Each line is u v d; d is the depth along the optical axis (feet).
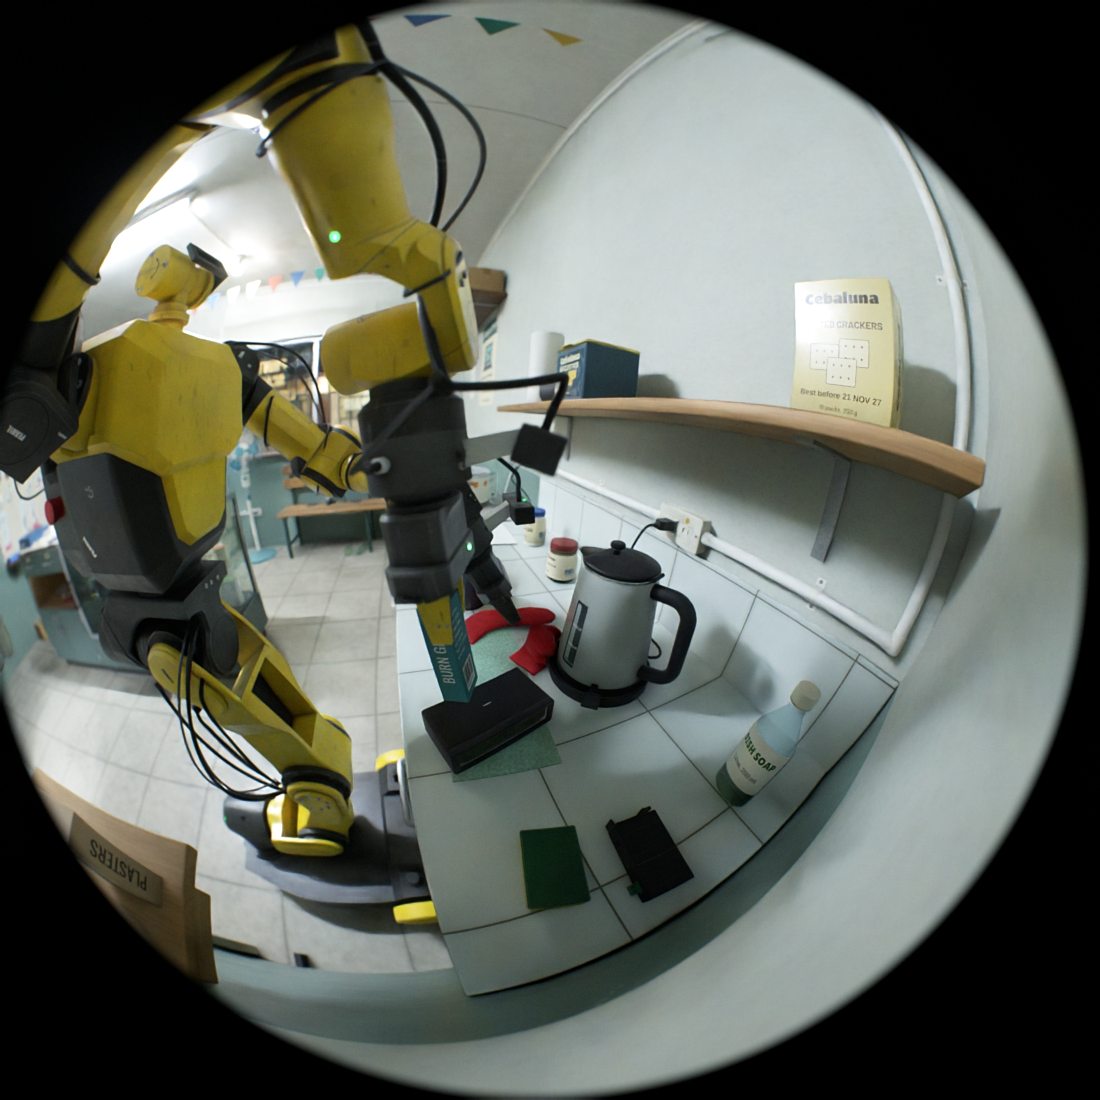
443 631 0.888
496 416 6.034
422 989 0.386
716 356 1.540
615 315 2.339
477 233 5.279
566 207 2.637
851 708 0.893
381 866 1.750
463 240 5.577
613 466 2.701
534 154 2.596
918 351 0.491
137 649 0.699
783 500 1.317
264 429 1.363
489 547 1.687
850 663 0.940
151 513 0.566
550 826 0.914
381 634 5.761
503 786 1.069
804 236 0.732
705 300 1.485
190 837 1.194
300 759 1.274
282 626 5.401
